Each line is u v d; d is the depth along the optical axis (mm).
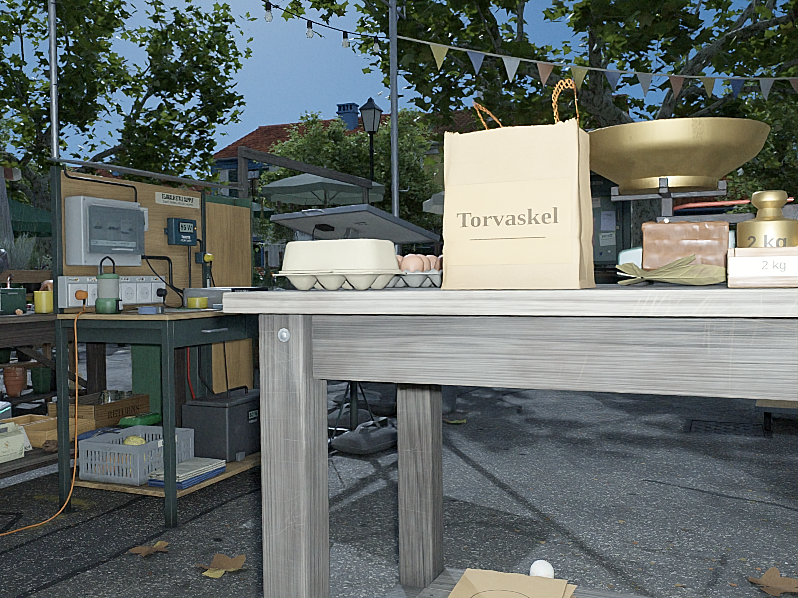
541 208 896
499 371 904
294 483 992
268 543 1011
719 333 807
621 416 4627
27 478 3341
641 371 839
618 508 2797
